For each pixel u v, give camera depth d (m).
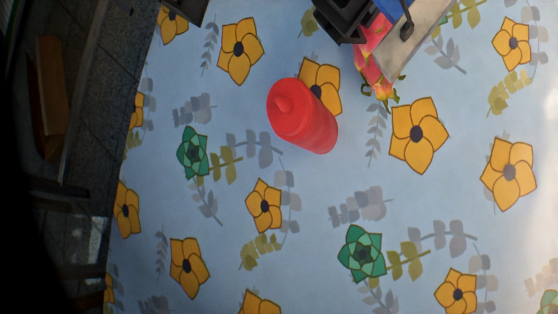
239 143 0.529
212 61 0.561
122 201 0.485
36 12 1.408
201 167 0.515
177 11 0.541
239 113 0.542
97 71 1.347
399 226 0.506
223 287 0.465
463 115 0.550
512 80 0.564
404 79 0.563
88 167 1.218
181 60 0.560
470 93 0.559
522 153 0.536
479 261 0.493
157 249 0.470
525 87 0.562
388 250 0.497
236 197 0.507
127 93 1.331
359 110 0.549
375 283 0.483
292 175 0.521
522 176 0.526
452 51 0.575
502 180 0.525
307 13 0.586
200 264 0.472
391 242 0.500
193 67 0.557
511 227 0.506
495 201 0.517
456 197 0.519
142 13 1.433
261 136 0.534
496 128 0.545
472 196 0.519
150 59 0.557
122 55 1.376
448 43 0.578
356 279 0.483
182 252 0.474
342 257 0.492
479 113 0.551
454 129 0.545
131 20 1.422
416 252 0.497
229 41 0.571
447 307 0.474
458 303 0.476
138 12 1.433
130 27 1.413
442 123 0.547
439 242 0.501
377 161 0.531
